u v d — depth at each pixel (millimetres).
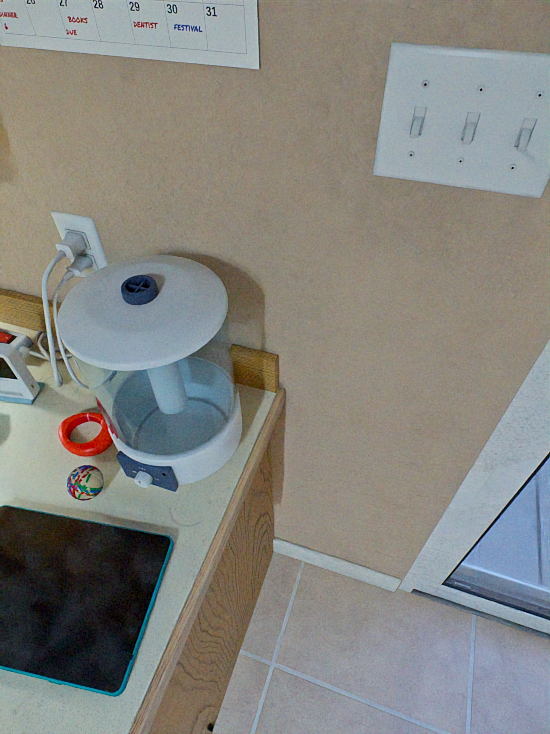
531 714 1092
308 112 452
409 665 1161
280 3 395
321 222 534
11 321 887
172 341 468
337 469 922
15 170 631
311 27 400
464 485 822
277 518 1198
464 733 1070
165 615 552
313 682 1141
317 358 704
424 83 397
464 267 516
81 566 580
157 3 422
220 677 1013
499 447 718
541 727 1076
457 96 397
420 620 1228
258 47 421
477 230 481
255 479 873
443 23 369
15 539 604
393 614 1238
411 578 1199
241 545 894
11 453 704
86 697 500
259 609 1251
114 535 606
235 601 971
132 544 597
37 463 692
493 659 1167
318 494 1026
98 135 548
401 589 1277
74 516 636
